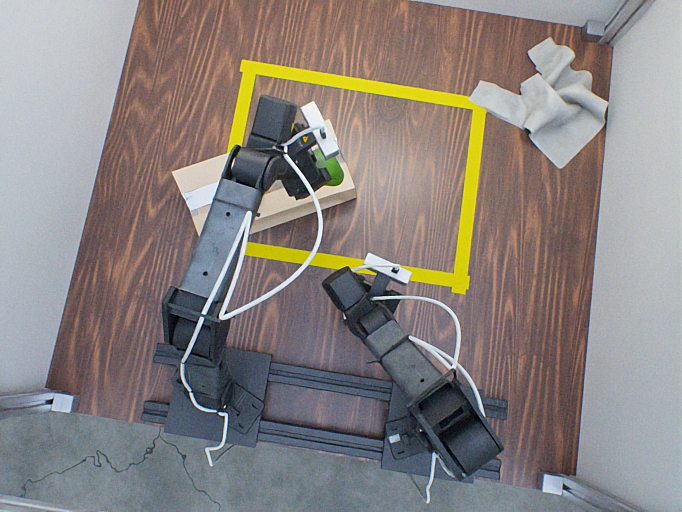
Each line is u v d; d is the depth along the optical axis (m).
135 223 1.305
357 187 1.326
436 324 1.276
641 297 1.075
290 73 1.371
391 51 1.384
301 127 1.020
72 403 1.204
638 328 1.068
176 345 0.848
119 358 1.254
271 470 1.933
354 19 1.397
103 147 1.334
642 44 1.241
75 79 1.163
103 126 1.318
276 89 1.364
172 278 1.285
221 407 1.081
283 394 1.246
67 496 1.910
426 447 1.054
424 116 1.358
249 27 1.390
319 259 1.296
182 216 1.309
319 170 1.004
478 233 1.312
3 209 0.995
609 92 1.374
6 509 0.468
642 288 1.077
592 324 1.264
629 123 1.242
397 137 1.348
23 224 1.063
